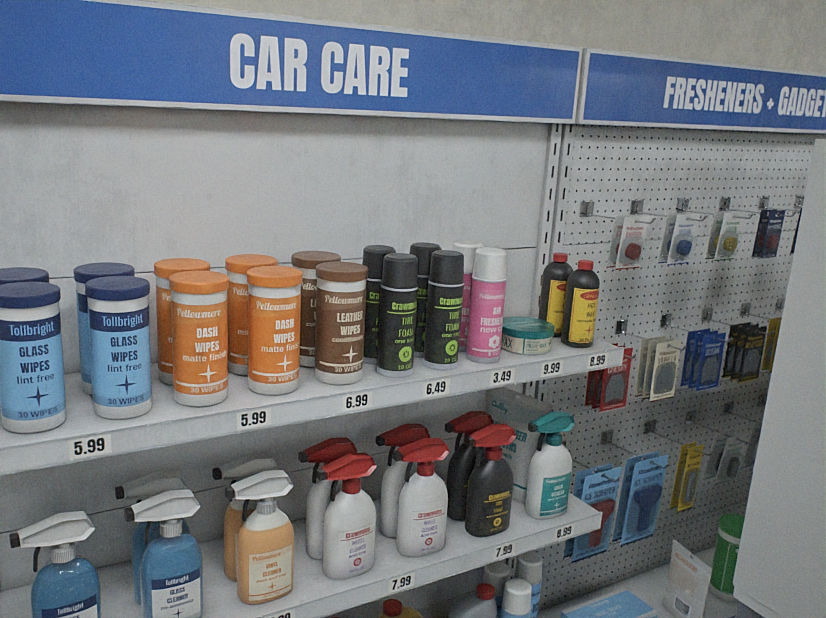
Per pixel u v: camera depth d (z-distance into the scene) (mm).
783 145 2207
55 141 1251
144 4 1222
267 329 1271
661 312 2118
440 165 1637
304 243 1521
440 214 1668
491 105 1604
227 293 1363
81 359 1253
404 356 1413
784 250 2335
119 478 1448
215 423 1219
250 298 1276
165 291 1278
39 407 1109
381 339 1415
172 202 1371
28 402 1101
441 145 1626
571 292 1630
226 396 1274
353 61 1424
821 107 2171
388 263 1375
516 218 1777
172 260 1322
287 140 1451
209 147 1380
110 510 1455
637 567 2355
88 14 1185
